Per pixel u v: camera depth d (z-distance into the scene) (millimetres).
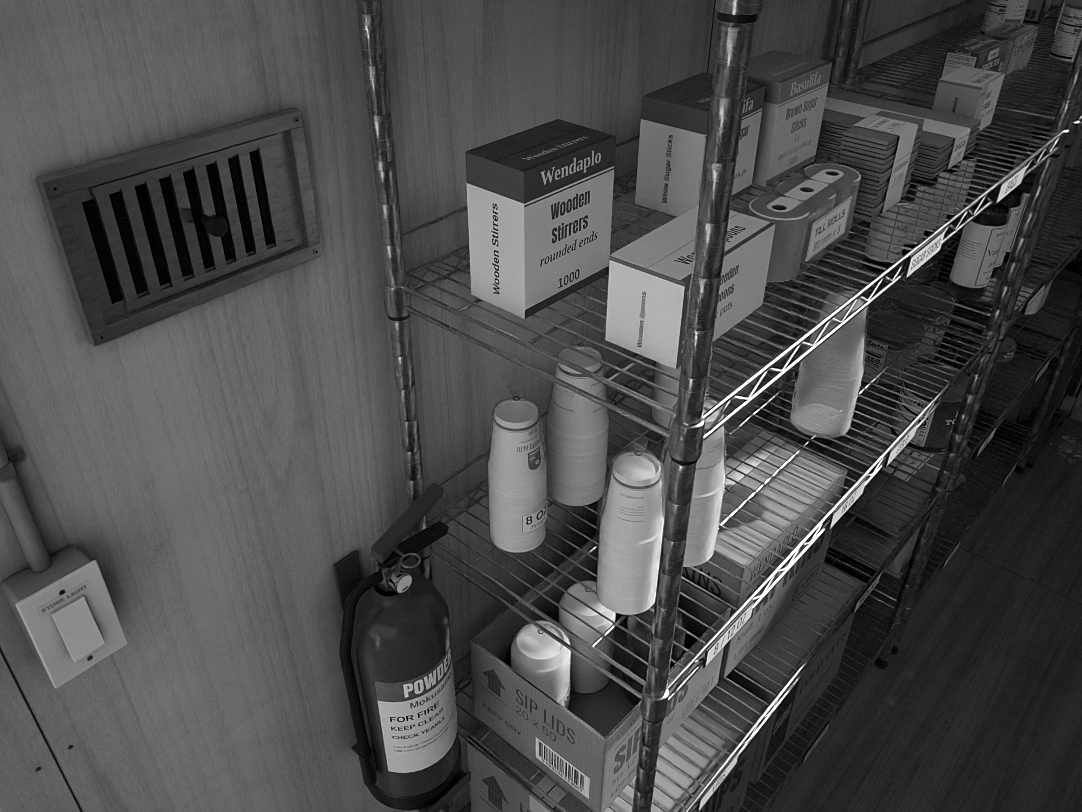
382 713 1228
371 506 1252
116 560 967
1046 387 2825
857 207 1237
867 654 2382
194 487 1008
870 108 1480
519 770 1561
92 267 819
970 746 2158
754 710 1532
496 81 1121
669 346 915
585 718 1512
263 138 897
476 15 1056
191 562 1046
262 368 1016
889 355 2266
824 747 2154
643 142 1223
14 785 978
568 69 1214
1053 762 2124
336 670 1336
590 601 1486
